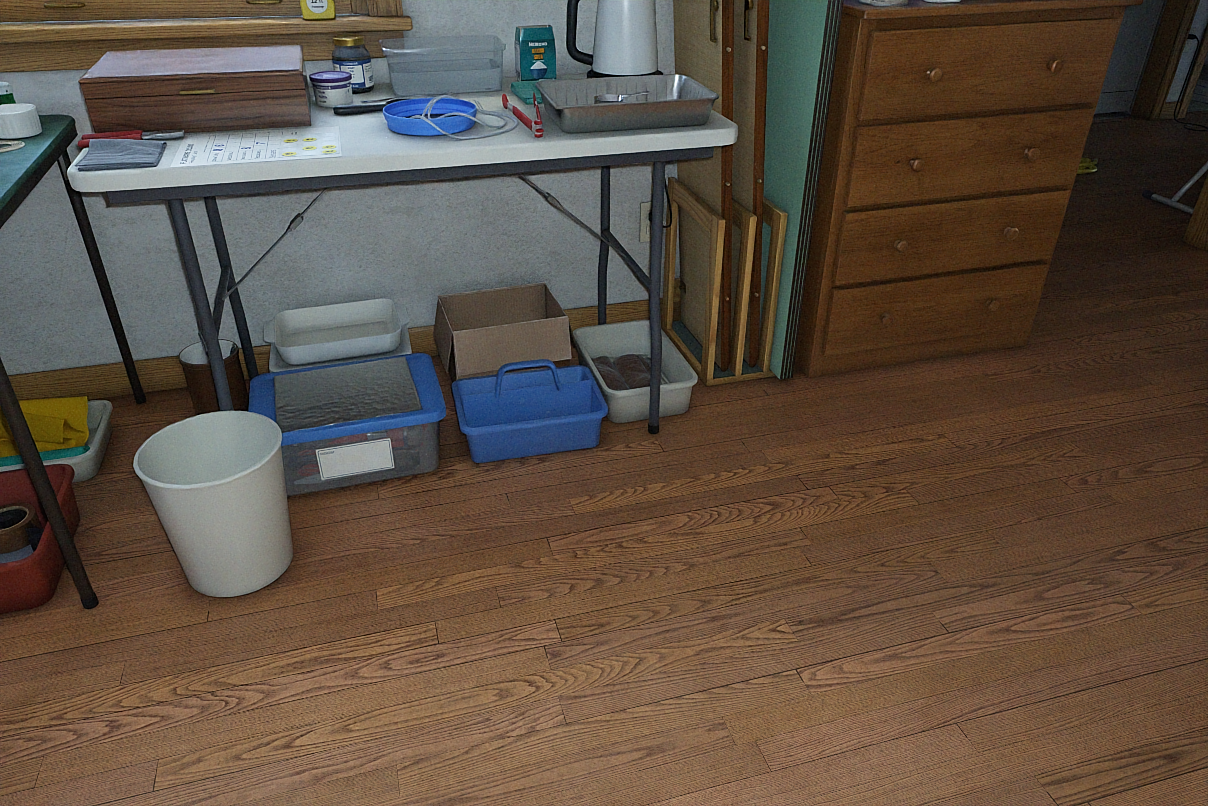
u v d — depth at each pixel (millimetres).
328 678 1495
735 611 1632
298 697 1461
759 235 2186
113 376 2256
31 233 2048
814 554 1769
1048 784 1331
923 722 1424
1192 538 1820
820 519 1864
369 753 1369
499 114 1819
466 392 2166
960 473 2009
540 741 1389
